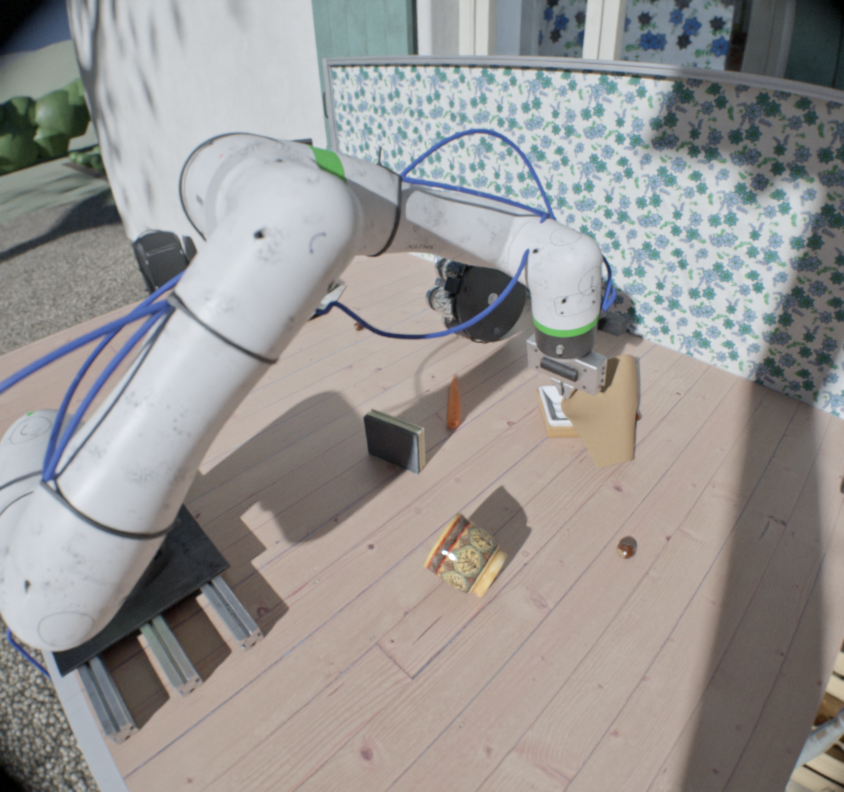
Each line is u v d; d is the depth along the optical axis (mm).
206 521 782
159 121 3031
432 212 640
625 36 2259
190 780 486
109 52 3150
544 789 484
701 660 588
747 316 1014
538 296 718
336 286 1491
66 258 4401
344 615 653
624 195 1087
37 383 1112
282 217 359
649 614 643
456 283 1084
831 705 1253
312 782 492
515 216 728
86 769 1165
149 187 3701
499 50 1647
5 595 382
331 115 1629
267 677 585
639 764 498
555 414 949
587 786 484
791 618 623
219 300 365
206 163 438
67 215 5717
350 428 962
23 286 3908
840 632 599
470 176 1368
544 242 682
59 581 381
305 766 505
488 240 707
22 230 5365
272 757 511
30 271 4193
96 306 3490
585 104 1048
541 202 1248
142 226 4273
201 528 725
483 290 1111
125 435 378
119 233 4916
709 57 2057
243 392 415
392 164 1562
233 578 698
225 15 2037
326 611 658
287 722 542
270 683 579
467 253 712
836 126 743
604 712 546
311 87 1879
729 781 474
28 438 507
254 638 611
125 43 2897
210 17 2121
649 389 1050
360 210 394
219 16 2070
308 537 756
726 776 478
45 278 4019
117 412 381
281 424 976
